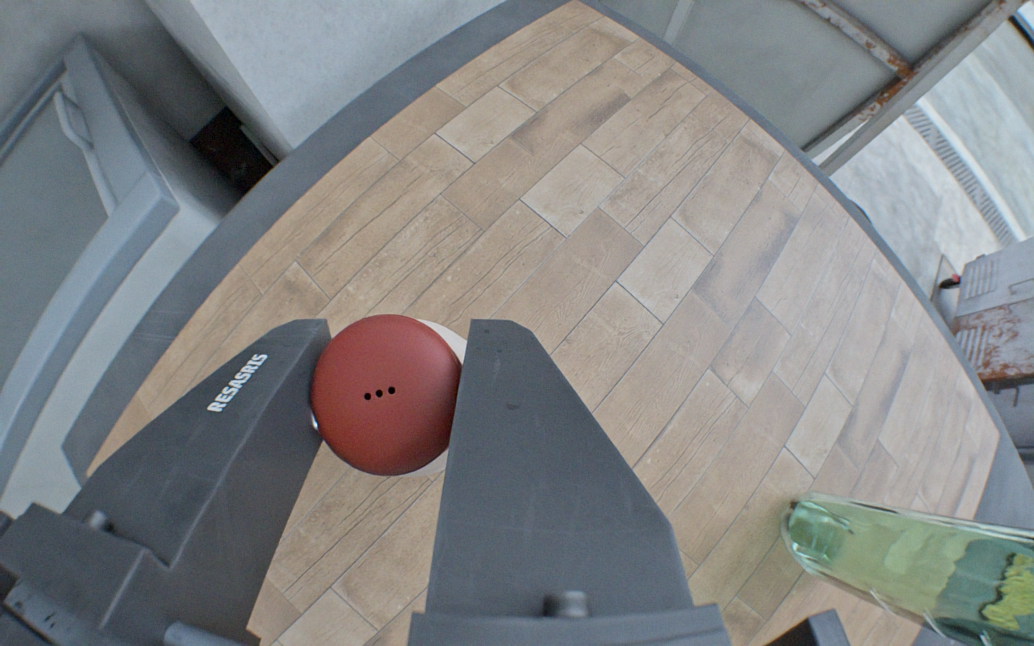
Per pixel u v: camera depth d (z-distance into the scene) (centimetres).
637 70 24.2
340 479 18.1
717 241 21.6
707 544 18.0
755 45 56.9
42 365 20.6
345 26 25.2
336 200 21.2
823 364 20.3
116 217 23.3
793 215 22.3
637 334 20.2
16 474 21.0
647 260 21.1
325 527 17.6
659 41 25.5
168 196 25.0
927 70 27.6
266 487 6.7
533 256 20.9
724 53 63.2
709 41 62.6
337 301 20.0
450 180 21.7
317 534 17.5
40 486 24.6
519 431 6.7
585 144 22.5
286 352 8.6
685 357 20.1
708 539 18.1
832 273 21.6
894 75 42.0
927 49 33.7
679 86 24.1
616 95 23.5
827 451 19.2
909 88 30.9
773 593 17.4
